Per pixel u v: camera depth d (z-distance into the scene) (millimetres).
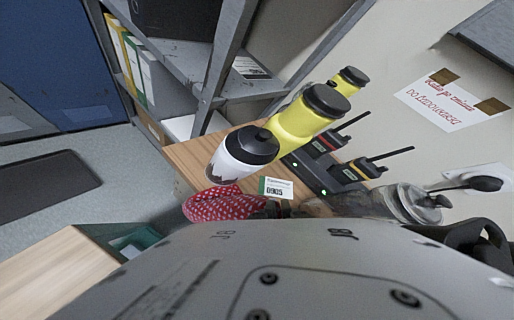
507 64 243
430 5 269
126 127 1100
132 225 454
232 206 195
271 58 502
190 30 392
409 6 283
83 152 922
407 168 415
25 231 681
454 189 353
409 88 336
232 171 216
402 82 338
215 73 265
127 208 855
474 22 236
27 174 780
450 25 266
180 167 303
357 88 296
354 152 485
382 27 317
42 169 811
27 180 768
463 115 307
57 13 481
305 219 76
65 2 470
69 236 183
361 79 277
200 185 298
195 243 54
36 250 169
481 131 303
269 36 471
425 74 312
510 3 213
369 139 439
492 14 225
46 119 771
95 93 769
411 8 283
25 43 503
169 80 500
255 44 513
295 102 196
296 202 358
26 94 629
